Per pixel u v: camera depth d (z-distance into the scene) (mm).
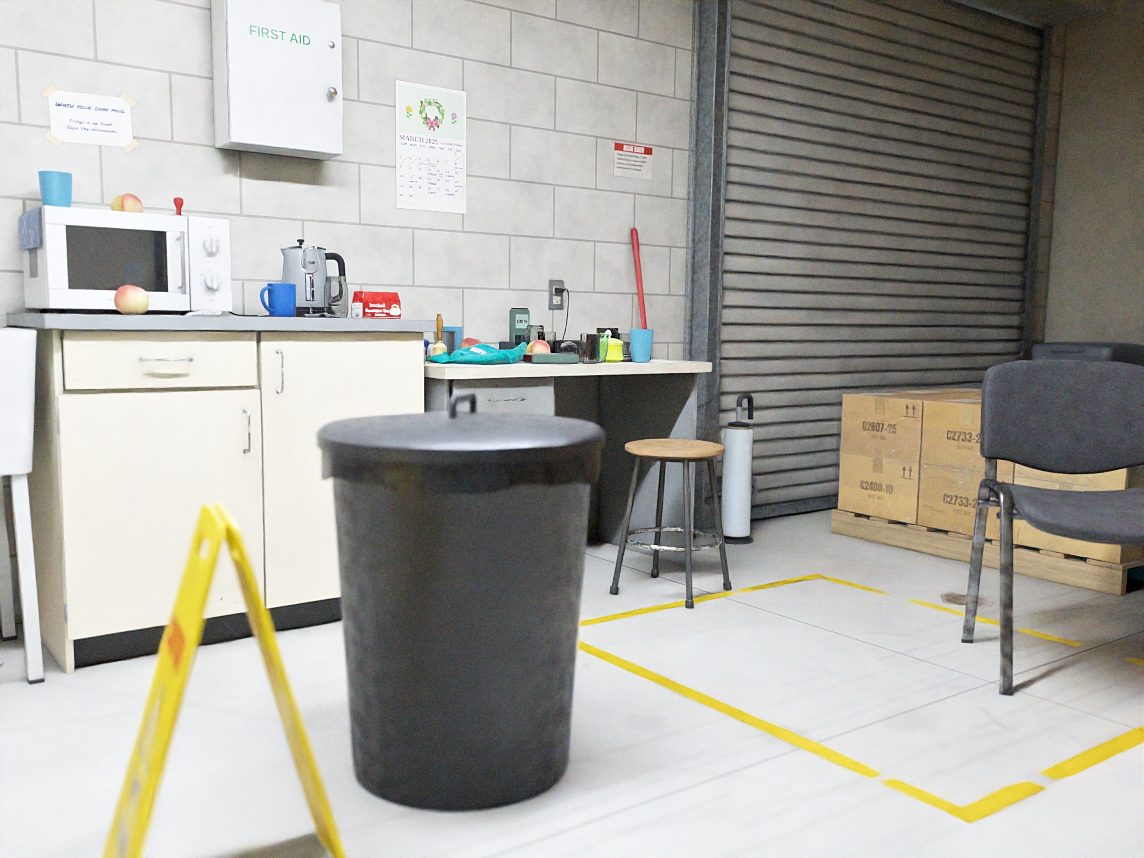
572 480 1879
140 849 1410
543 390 3299
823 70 4696
